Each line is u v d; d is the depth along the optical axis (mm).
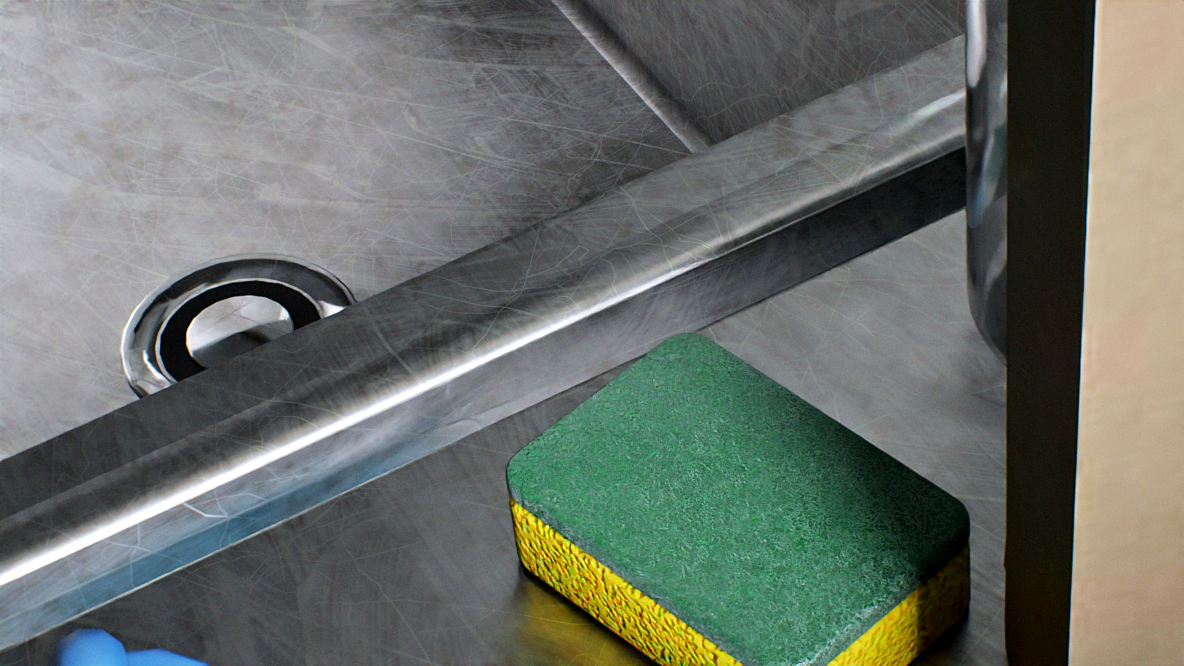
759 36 1269
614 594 799
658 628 792
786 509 793
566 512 799
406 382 878
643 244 905
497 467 854
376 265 1323
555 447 813
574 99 1381
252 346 1292
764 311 885
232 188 1361
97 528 852
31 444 1271
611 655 809
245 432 869
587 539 794
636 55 1383
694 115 1352
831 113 937
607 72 1391
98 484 862
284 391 880
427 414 884
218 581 836
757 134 934
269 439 867
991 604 809
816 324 880
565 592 818
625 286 896
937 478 839
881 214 926
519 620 819
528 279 902
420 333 891
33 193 1369
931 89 941
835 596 774
